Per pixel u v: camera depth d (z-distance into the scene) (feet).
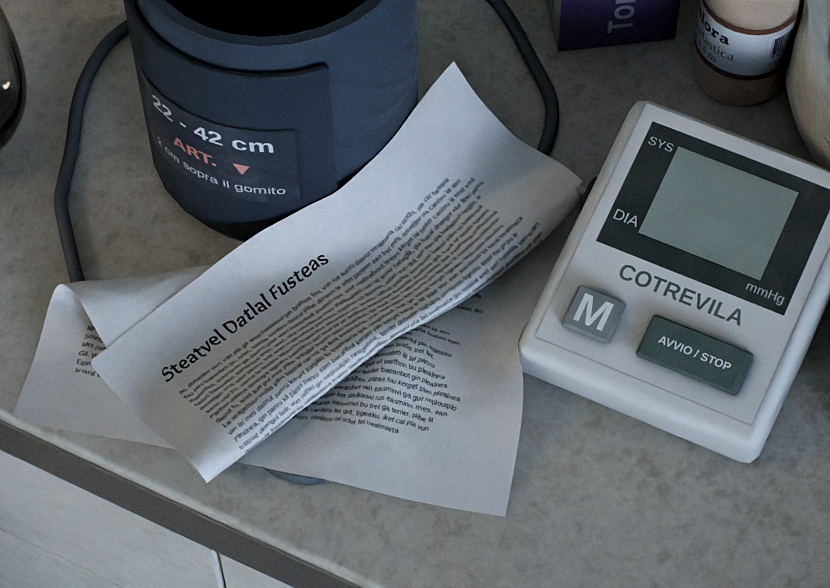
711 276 2.787
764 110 3.113
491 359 2.832
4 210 3.024
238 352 2.843
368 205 2.900
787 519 2.719
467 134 2.979
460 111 2.973
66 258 2.952
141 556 3.108
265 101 2.656
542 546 2.702
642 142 2.872
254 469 2.773
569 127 3.098
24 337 2.897
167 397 2.805
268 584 2.943
